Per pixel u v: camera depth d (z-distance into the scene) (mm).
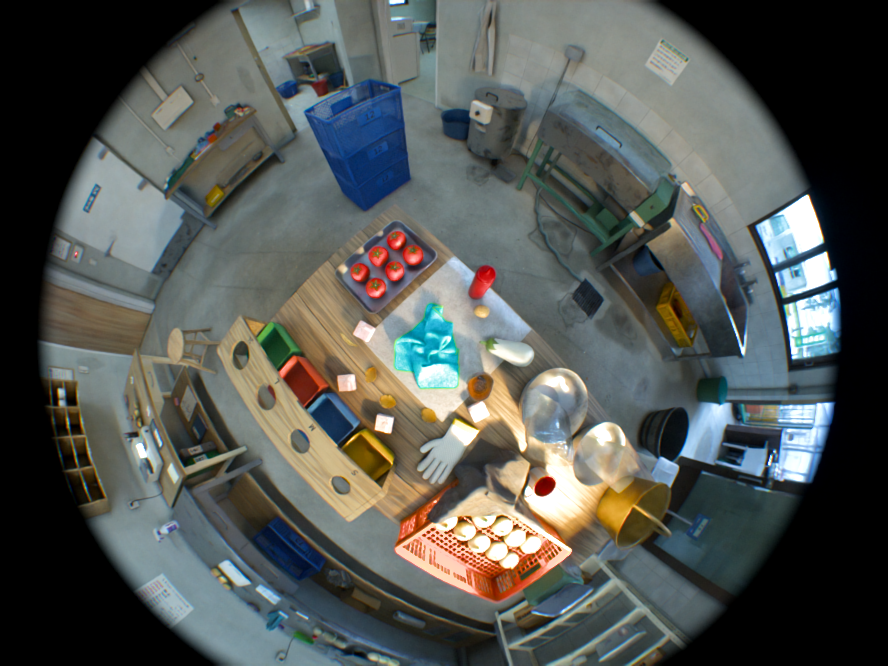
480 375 716
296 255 1629
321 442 508
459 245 1657
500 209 1715
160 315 1528
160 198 929
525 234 1686
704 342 1415
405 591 1231
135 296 1197
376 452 692
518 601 1201
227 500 1155
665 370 1553
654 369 1554
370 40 1154
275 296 1579
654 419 1346
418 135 1844
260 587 506
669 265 993
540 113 1290
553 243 1683
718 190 574
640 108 647
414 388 727
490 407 724
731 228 637
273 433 505
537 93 1123
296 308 758
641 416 1493
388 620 994
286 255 1629
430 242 800
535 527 518
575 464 683
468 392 673
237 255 1631
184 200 1264
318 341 743
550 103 1139
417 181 1742
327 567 1095
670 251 926
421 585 1251
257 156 1601
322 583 1054
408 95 1994
